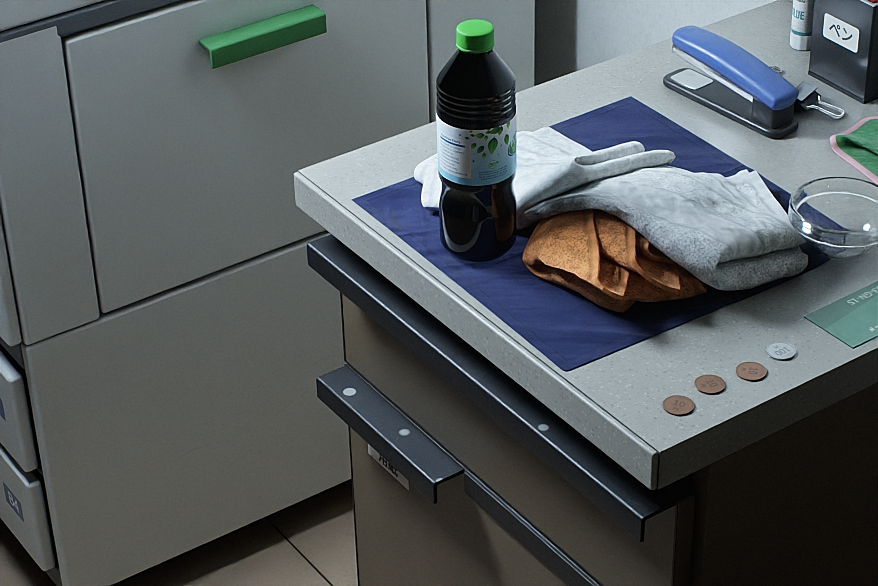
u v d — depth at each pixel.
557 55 2.469
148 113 2.105
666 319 1.588
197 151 2.164
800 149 1.807
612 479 1.535
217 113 2.157
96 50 2.033
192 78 2.117
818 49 1.900
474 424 1.744
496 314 1.599
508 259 1.665
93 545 2.337
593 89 1.909
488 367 1.659
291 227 2.291
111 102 2.072
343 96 2.247
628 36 2.332
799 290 1.619
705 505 1.518
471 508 1.804
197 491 2.394
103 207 2.126
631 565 1.601
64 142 2.061
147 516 2.366
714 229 1.589
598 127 1.846
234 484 2.424
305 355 2.395
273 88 2.185
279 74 2.181
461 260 1.666
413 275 1.666
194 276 2.241
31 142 2.038
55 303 2.147
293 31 2.132
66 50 2.014
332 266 1.795
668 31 2.265
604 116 1.863
